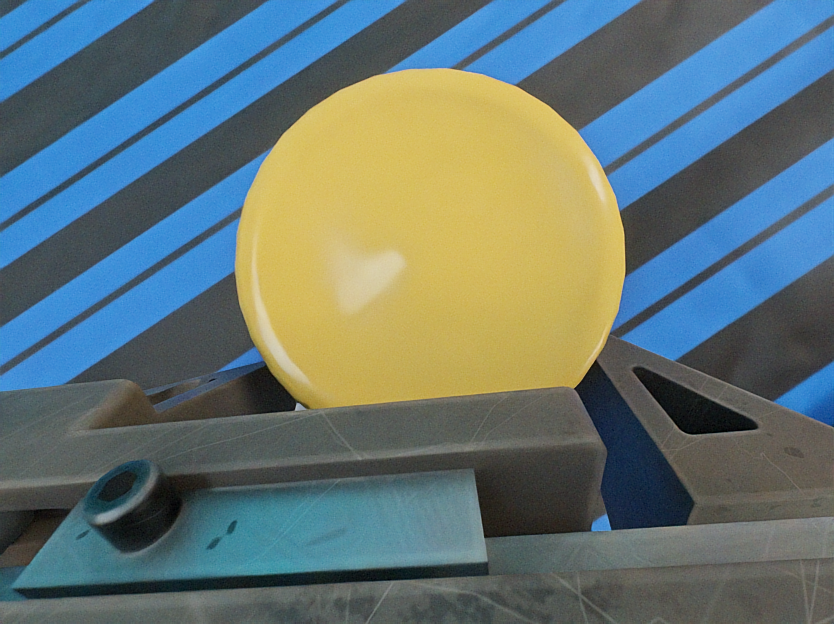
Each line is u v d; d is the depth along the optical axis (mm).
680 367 74
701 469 55
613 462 77
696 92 209
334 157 72
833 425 190
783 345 195
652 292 201
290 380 68
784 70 207
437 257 69
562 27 217
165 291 216
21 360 217
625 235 204
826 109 204
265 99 223
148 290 216
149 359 213
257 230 71
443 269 69
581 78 213
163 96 227
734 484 53
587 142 210
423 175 71
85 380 214
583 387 89
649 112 209
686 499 53
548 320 67
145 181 222
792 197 201
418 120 72
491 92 71
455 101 72
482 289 69
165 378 211
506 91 71
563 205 69
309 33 225
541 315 68
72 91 230
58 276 220
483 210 70
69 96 230
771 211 201
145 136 225
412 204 70
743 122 206
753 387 194
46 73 233
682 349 197
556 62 215
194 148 223
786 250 199
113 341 215
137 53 230
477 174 70
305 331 70
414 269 69
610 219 67
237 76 225
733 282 199
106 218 222
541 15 218
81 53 232
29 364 216
